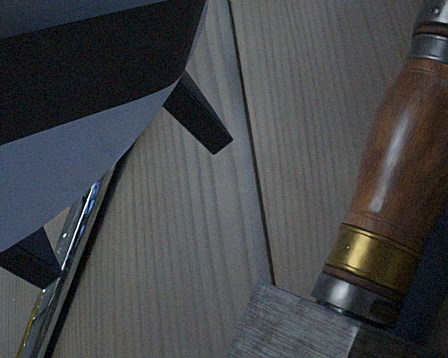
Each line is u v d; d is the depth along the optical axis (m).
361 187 0.227
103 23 0.087
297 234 0.285
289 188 0.296
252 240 0.300
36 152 0.098
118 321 0.339
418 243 0.222
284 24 0.332
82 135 0.100
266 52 0.334
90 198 0.369
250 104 0.329
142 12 0.091
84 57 0.089
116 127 0.104
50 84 0.087
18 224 0.106
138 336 0.326
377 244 0.219
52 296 0.363
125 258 0.351
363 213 0.224
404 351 0.214
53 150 0.099
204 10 0.111
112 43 0.091
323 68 0.306
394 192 0.220
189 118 0.128
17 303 0.403
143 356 0.319
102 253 0.365
